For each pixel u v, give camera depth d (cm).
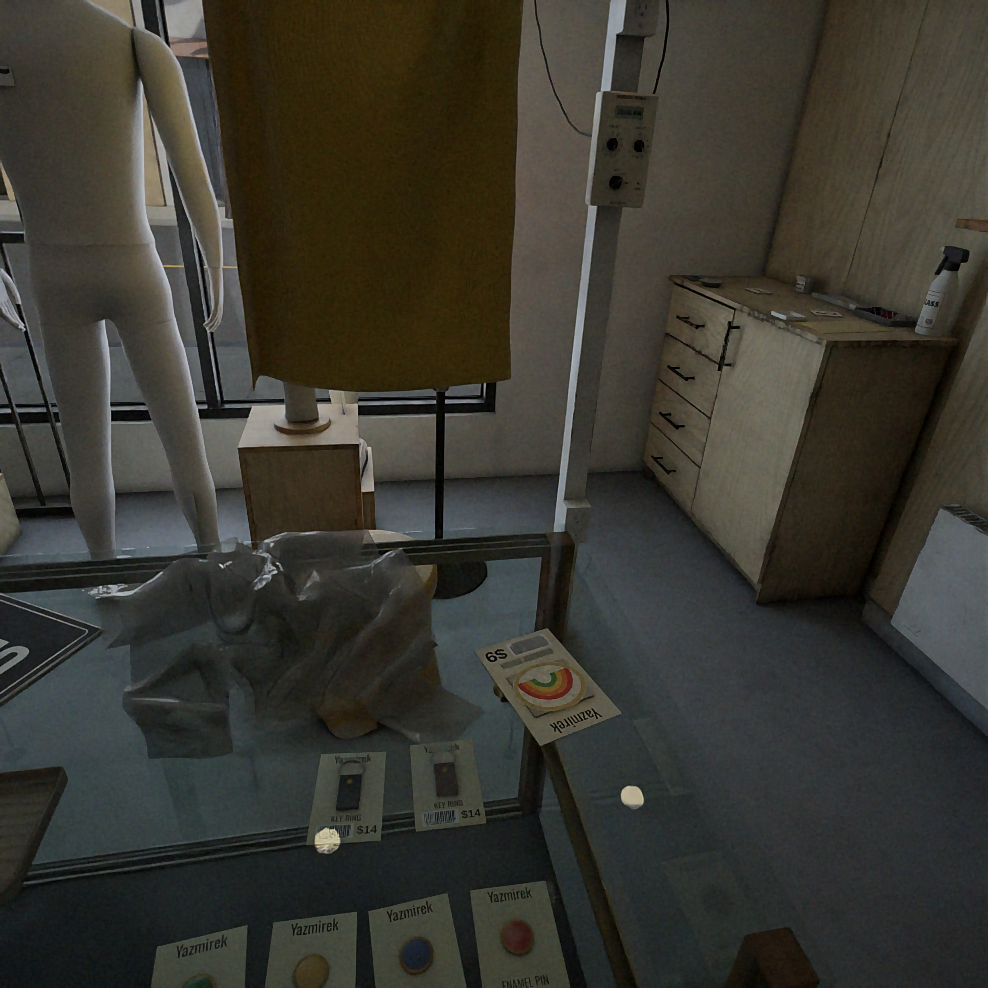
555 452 296.0
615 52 130.1
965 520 167.1
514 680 50.0
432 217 141.7
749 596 223.6
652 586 226.1
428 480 289.5
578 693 49.1
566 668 51.4
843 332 184.3
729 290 236.5
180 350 179.8
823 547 213.2
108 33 141.8
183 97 152.5
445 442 283.4
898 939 126.1
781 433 199.0
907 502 194.9
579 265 258.3
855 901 132.3
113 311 168.9
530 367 274.5
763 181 256.5
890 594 202.9
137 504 258.8
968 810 152.5
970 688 167.7
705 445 244.0
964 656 169.0
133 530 241.9
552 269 257.1
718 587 227.4
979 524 165.9
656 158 245.0
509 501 275.8
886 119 208.2
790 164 254.6
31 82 140.8
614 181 136.7
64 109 144.0
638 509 274.9
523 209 244.6
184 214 227.2
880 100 210.2
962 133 182.7
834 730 172.2
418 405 276.2
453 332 153.5
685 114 239.7
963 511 171.8
